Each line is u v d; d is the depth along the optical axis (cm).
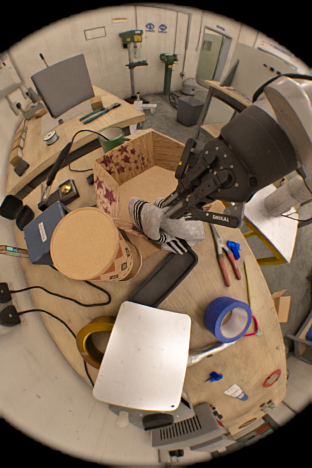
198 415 15.2
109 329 25.2
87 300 31.8
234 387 21.8
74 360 26.9
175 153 34.3
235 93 59.6
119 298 32.0
